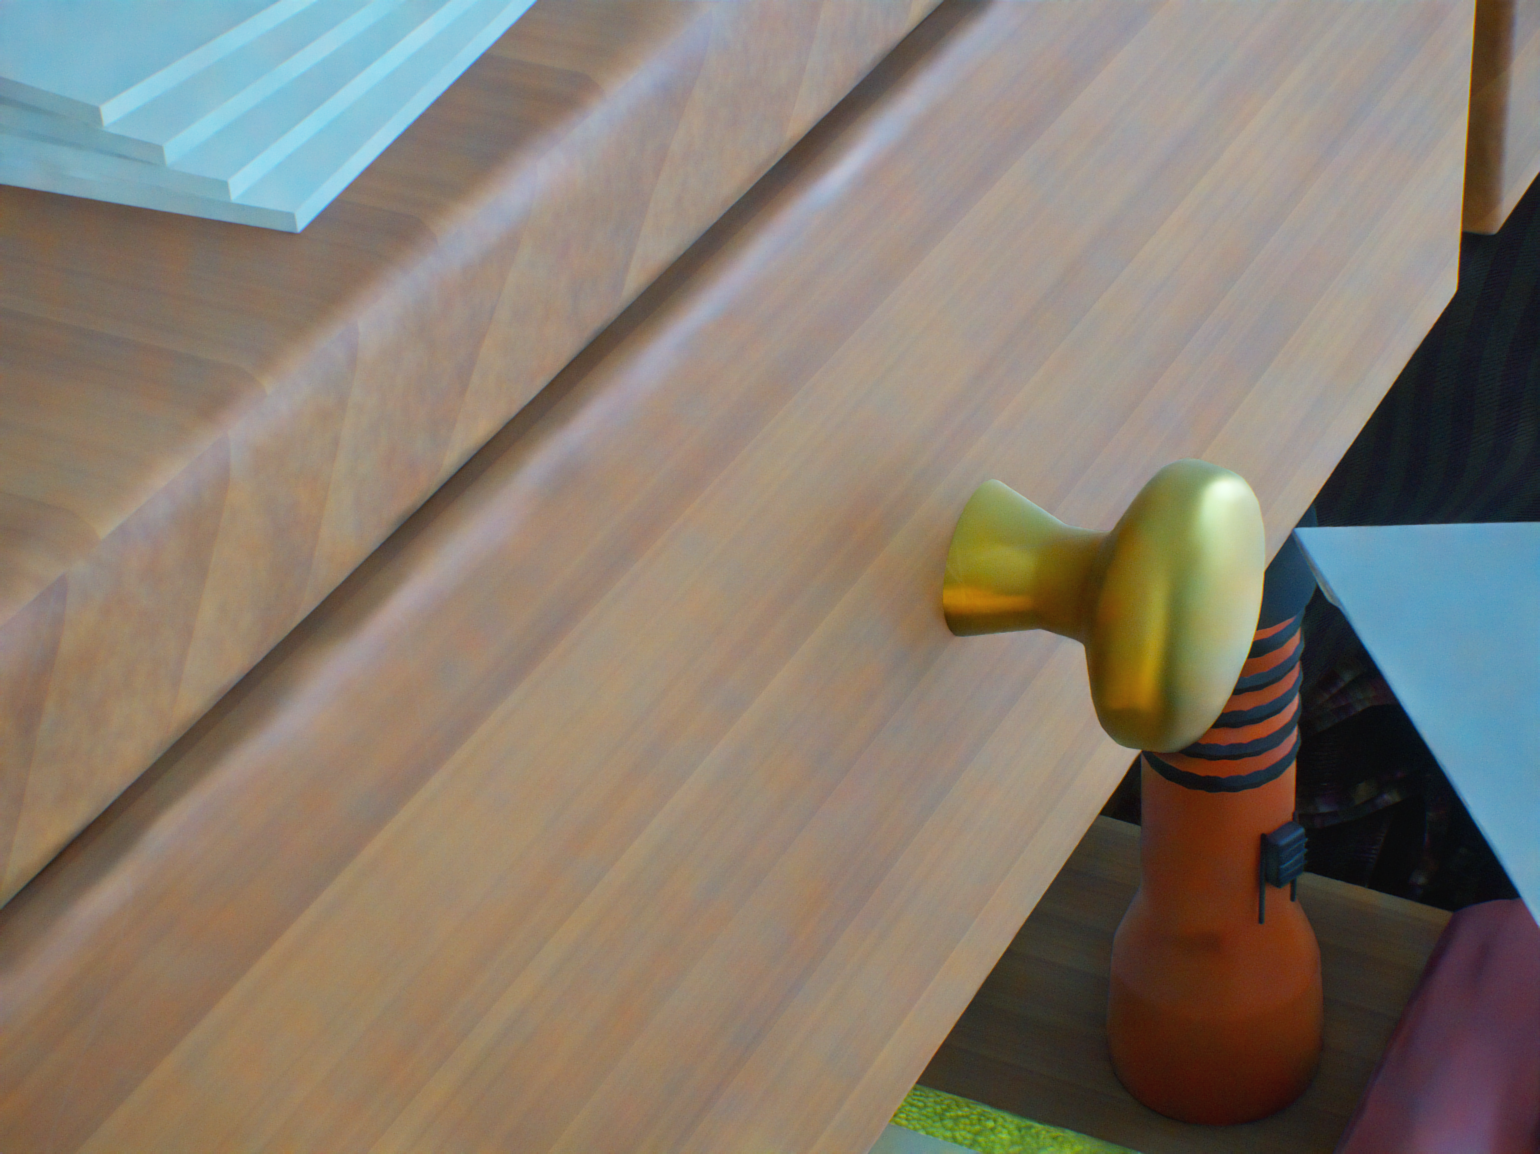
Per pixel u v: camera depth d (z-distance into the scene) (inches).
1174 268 16.37
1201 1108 39.61
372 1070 11.16
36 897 9.62
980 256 14.20
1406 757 50.50
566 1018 12.34
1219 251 16.90
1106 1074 40.58
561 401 11.58
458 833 11.32
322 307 10.30
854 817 14.33
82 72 11.00
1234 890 38.27
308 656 10.47
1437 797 50.35
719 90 11.97
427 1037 11.44
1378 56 18.52
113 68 11.01
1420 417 55.39
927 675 14.71
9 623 9.13
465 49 11.48
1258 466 18.26
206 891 10.05
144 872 9.76
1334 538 9.07
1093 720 16.78
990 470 14.83
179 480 9.66
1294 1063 39.58
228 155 10.80
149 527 9.55
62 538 9.38
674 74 11.67
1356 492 55.44
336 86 11.14
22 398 9.95
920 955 15.38
